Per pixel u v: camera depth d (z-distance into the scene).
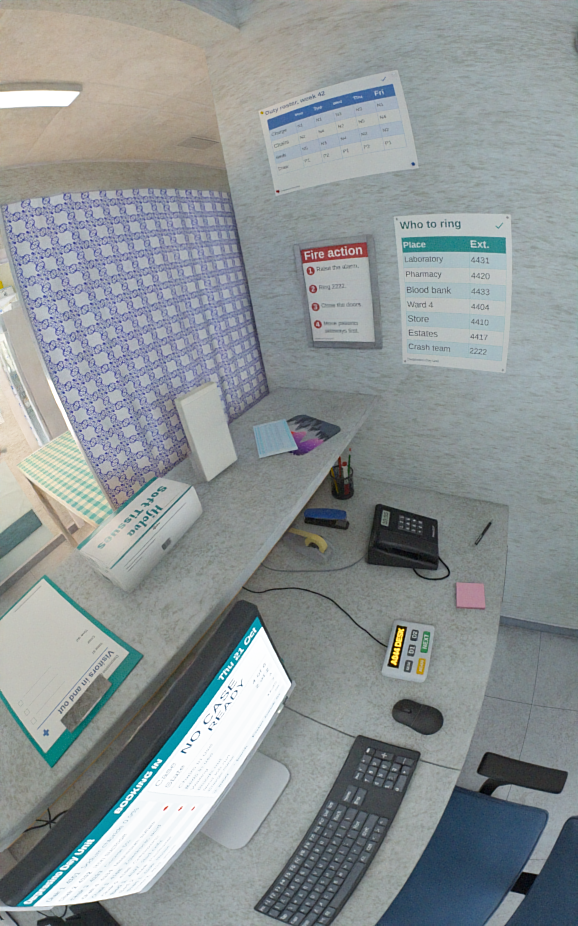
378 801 0.360
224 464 0.777
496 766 0.395
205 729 0.295
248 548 0.560
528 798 0.529
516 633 1.167
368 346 0.935
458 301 0.743
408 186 0.640
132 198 0.626
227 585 0.496
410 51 0.399
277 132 0.690
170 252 0.774
